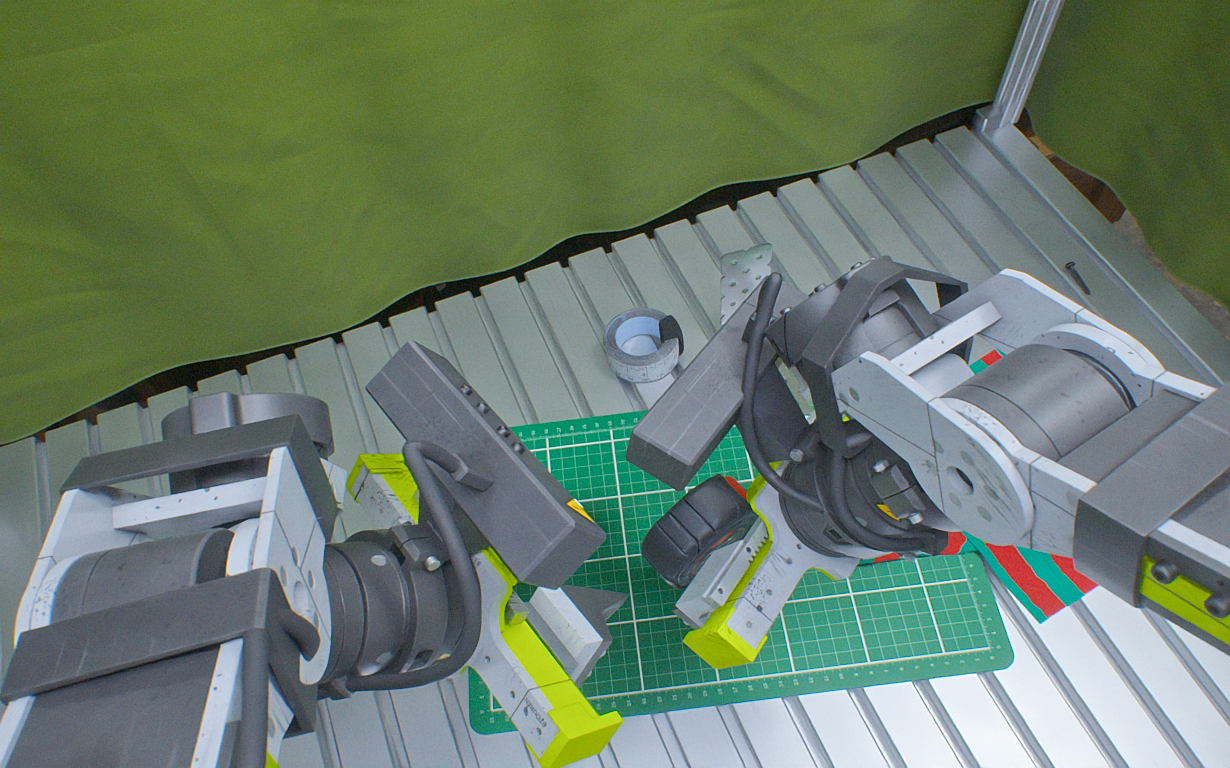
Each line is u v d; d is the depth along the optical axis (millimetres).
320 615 301
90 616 256
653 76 708
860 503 393
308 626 267
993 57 851
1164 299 760
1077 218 813
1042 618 623
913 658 612
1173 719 585
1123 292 779
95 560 274
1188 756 579
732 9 694
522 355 770
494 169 720
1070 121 821
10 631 665
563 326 783
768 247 692
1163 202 763
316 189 672
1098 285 772
